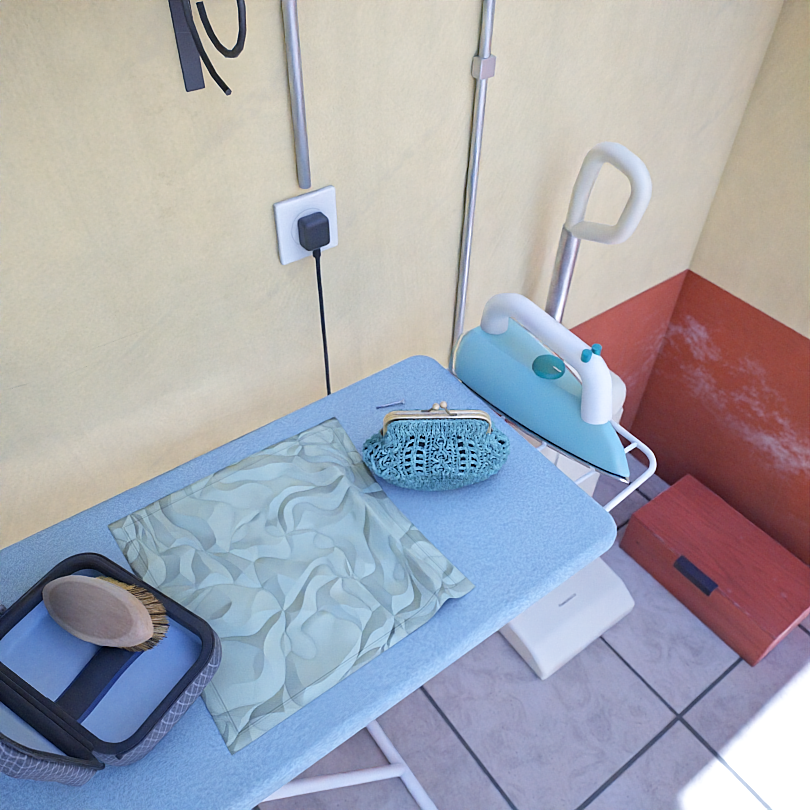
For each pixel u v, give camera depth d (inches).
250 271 34.84
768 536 66.40
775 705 60.84
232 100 29.18
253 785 23.69
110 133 27.05
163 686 25.49
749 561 64.43
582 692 61.22
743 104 53.16
